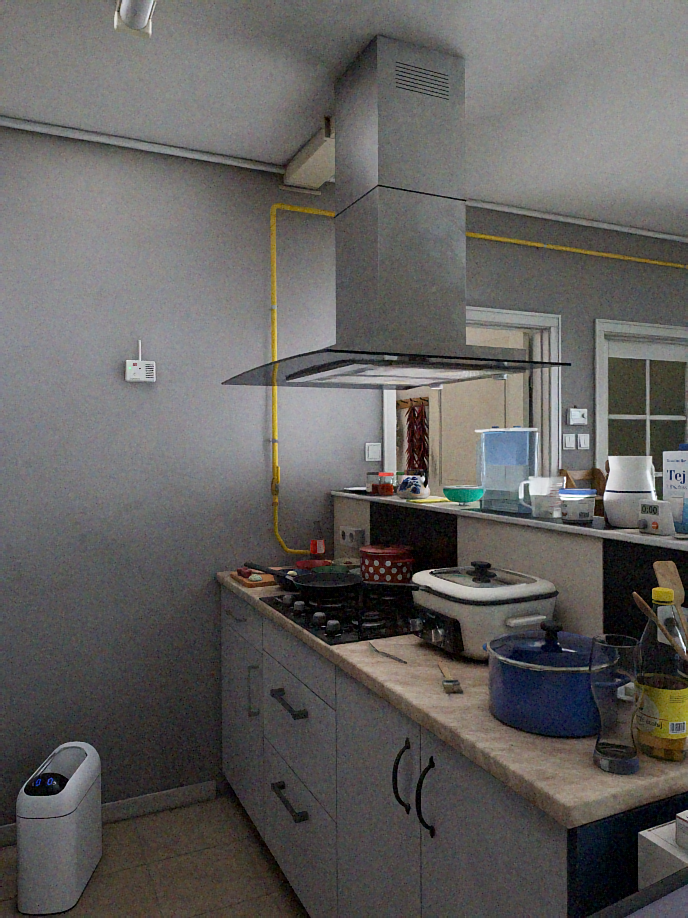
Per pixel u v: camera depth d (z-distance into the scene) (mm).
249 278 2831
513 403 3671
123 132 2553
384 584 1631
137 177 2638
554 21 1898
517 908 1108
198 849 2436
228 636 2687
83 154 2555
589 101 2344
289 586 2394
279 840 2165
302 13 1855
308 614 2054
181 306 2715
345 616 2027
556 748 1155
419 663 1607
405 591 2289
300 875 2000
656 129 2557
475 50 2035
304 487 2945
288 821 2087
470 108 2387
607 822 1010
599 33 1955
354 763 1657
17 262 2465
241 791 2548
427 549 2303
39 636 2509
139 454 2653
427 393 4618
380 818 1538
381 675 1526
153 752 2687
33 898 2095
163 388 2688
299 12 1851
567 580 1708
